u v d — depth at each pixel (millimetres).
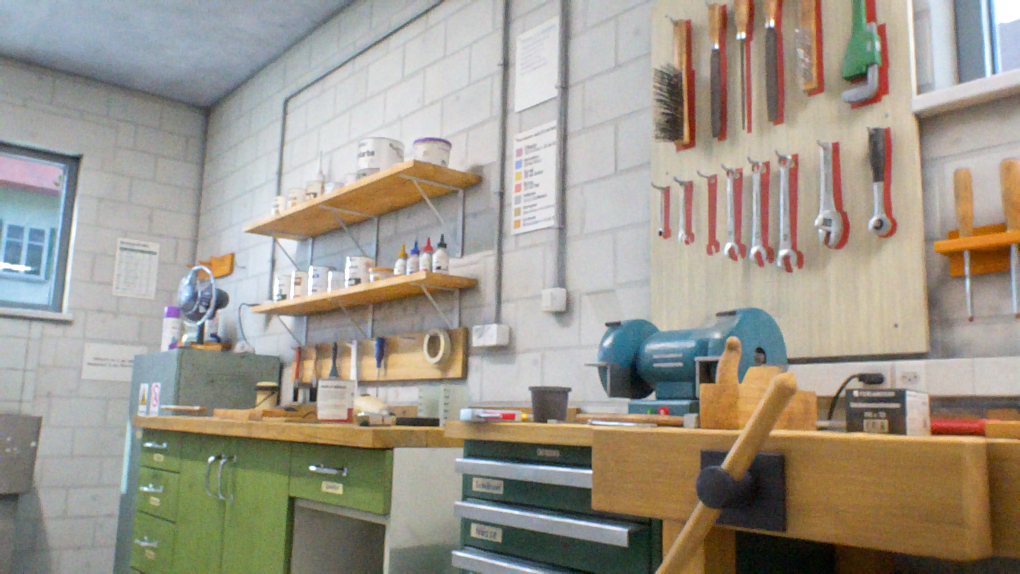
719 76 1814
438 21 2859
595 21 2235
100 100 4276
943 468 706
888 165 1517
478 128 2595
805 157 1652
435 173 2458
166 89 4372
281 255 3628
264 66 4047
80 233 4150
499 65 2517
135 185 4344
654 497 942
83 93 4226
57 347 4031
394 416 2270
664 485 933
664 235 1910
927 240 1480
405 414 2677
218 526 2361
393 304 2857
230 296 4033
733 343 1144
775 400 789
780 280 1662
